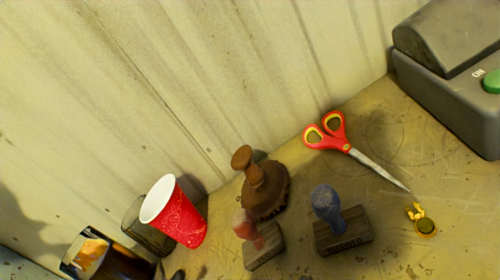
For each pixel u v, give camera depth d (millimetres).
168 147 445
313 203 242
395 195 272
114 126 416
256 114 423
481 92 218
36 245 554
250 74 387
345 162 341
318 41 368
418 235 236
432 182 257
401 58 313
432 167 266
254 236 303
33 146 425
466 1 244
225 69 380
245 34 356
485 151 230
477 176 235
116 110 402
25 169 448
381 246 250
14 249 556
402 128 318
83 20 333
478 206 221
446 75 244
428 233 228
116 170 463
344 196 310
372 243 257
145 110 406
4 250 542
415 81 302
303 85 402
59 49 349
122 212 520
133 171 467
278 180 370
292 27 355
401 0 347
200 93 397
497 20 231
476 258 201
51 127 409
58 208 502
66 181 469
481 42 234
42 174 456
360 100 398
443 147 271
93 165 453
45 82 371
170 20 340
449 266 209
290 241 319
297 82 399
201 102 405
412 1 349
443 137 278
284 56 376
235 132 439
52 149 430
